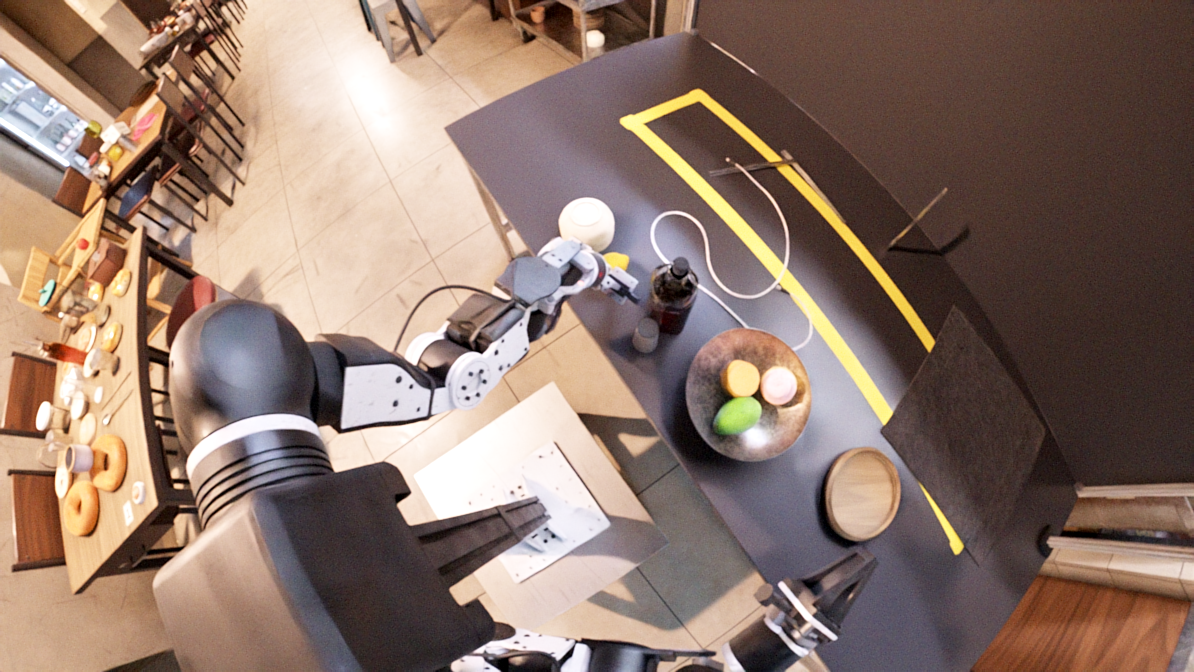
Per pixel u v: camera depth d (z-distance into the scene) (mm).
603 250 759
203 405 152
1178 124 188
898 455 618
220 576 107
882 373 667
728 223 771
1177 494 304
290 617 105
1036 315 555
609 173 817
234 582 107
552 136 859
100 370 717
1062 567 692
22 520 458
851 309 709
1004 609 486
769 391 612
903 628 511
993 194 538
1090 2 208
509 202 803
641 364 691
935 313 700
